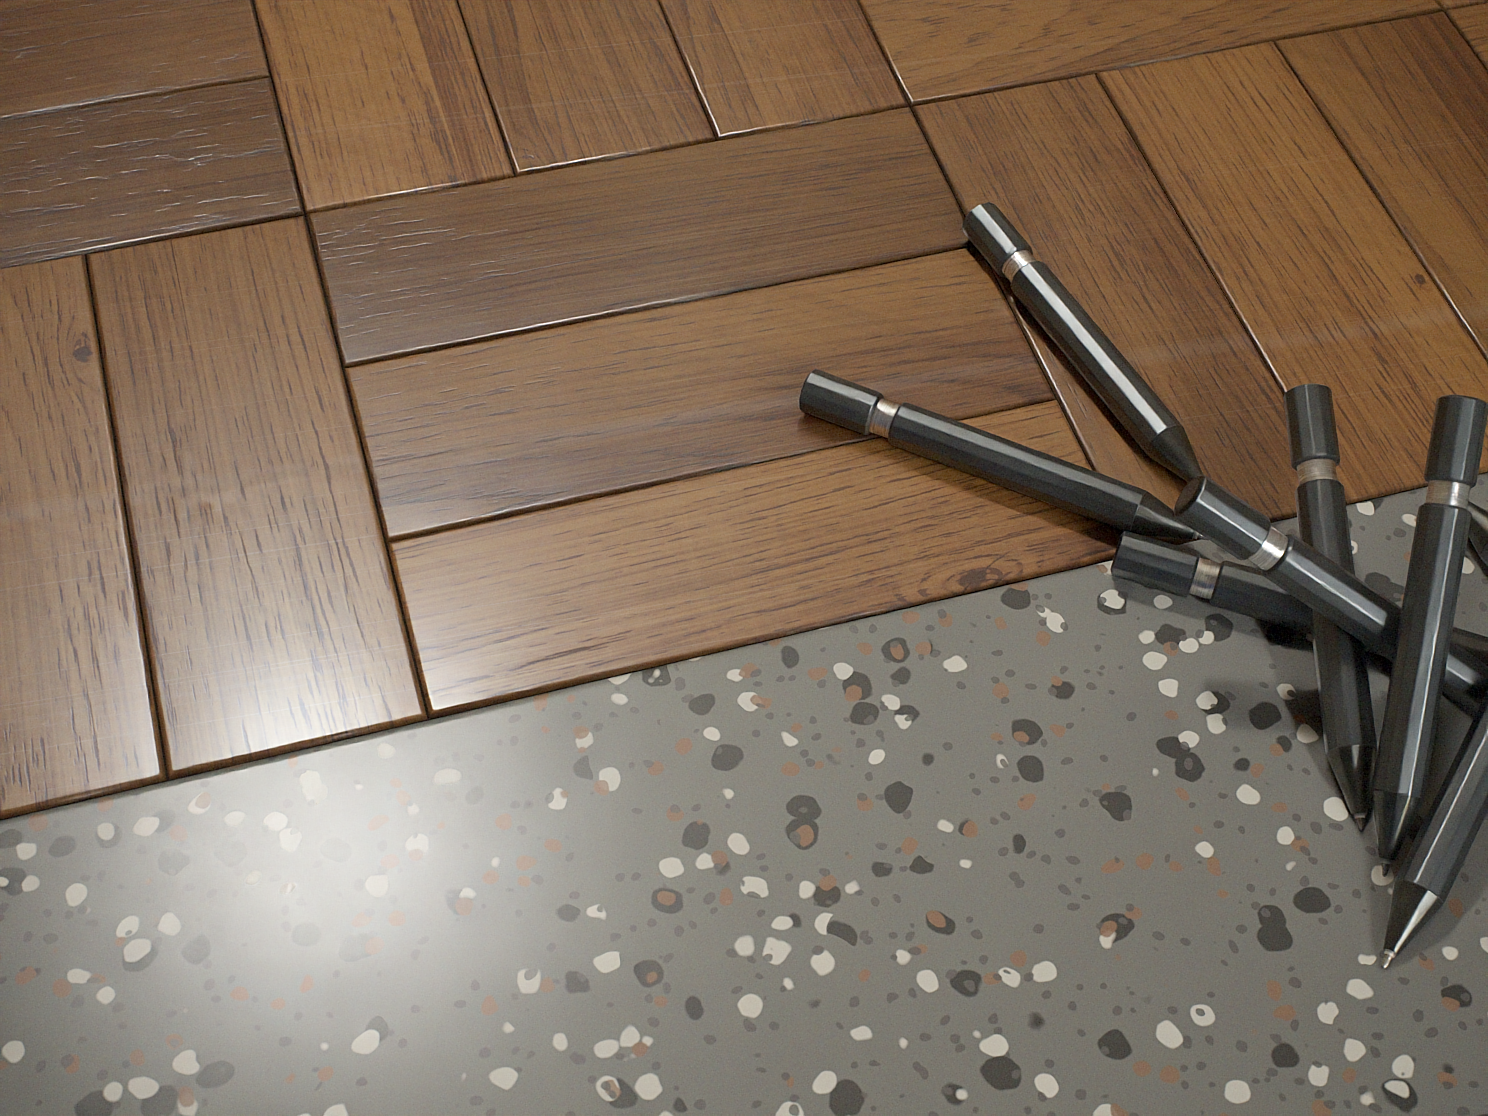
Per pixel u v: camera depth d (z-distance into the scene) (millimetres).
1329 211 706
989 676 587
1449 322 678
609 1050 515
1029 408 647
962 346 662
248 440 625
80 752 558
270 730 565
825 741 571
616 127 714
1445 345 672
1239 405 652
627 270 674
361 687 575
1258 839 560
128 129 702
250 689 573
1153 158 718
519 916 536
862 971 531
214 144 700
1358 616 563
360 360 646
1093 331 649
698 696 578
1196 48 753
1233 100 738
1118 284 681
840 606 599
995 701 582
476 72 728
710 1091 510
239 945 527
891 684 584
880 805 560
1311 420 596
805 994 527
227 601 590
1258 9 768
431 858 544
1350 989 535
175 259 668
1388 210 709
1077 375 656
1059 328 654
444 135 708
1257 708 585
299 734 565
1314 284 685
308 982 522
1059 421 645
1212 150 722
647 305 666
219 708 569
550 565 603
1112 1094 515
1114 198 705
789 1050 518
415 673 579
